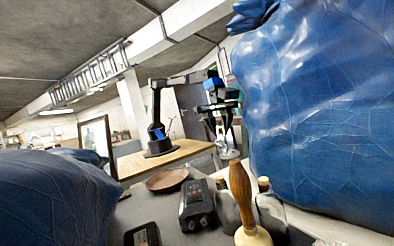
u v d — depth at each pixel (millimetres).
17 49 1888
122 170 676
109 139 1942
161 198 426
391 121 201
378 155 211
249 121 397
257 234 181
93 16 1634
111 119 6463
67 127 7303
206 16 1621
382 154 208
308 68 249
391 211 212
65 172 130
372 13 206
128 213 389
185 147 852
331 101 253
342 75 233
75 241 109
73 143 5221
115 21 1784
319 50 239
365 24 217
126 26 1917
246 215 178
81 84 2907
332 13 238
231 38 2783
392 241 219
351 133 231
